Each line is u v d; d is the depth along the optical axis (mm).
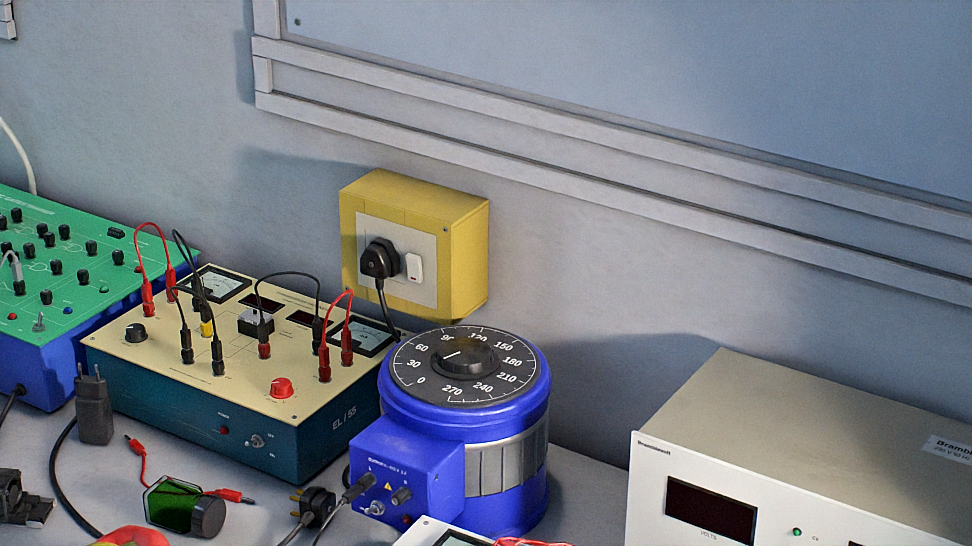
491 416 1504
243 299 1817
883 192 1407
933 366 1455
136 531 1480
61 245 1910
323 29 1677
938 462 1361
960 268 1395
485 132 1617
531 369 1557
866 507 1305
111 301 1795
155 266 1867
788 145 1438
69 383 1772
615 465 1713
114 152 1943
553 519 1613
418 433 1521
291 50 1702
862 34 1356
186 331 1682
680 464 1376
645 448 1390
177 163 1890
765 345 1545
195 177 1883
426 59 1620
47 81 1956
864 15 1349
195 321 1778
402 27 1620
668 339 1605
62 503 1629
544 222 1630
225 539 1580
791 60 1402
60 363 1751
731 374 1479
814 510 1319
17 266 1786
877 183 1411
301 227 1822
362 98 1687
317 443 1653
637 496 1418
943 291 1404
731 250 1522
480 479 1537
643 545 1438
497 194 1648
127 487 1653
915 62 1341
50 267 1862
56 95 1958
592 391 1688
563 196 1603
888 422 1413
